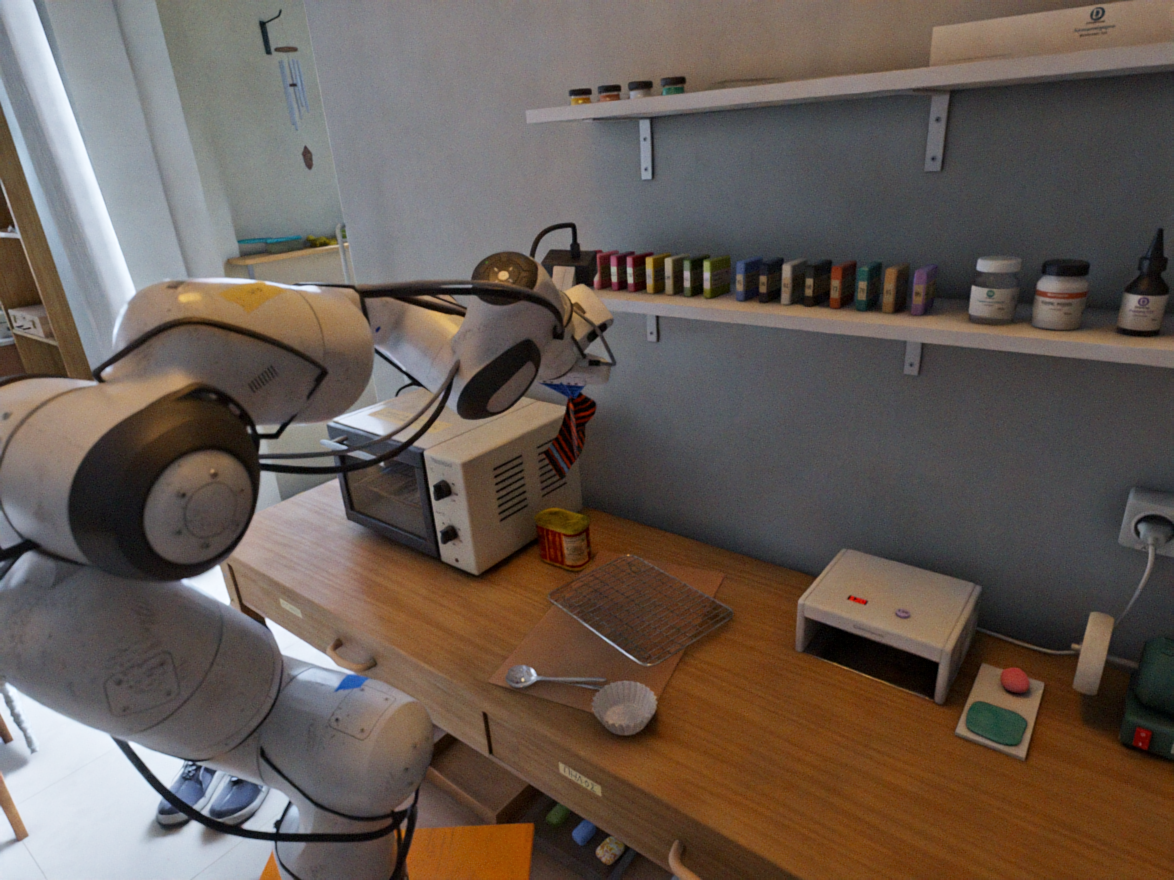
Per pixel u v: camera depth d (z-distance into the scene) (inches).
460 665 41.76
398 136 59.71
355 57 59.68
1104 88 31.61
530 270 29.22
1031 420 37.80
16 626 16.94
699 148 43.99
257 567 53.32
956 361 39.08
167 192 105.88
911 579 40.82
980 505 40.87
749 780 33.11
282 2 118.79
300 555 54.58
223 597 107.93
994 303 32.30
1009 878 28.12
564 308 33.44
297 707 24.88
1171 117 30.60
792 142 40.50
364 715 24.38
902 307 36.96
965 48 31.42
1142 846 29.01
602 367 37.13
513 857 35.97
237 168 118.16
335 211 133.04
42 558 17.32
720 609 43.99
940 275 38.14
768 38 39.43
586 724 36.92
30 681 17.09
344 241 131.85
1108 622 33.87
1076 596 39.36
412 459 49.11
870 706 36.89
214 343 18.71
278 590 51.70
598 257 45.65
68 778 77.17
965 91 34.75
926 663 39.41
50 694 17.48
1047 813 30.64
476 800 56.53
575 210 51.22
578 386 39.30
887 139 37.51
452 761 62.09
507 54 50.31
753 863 30.14
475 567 49.12
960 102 35.02
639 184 47.36
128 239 102.43
